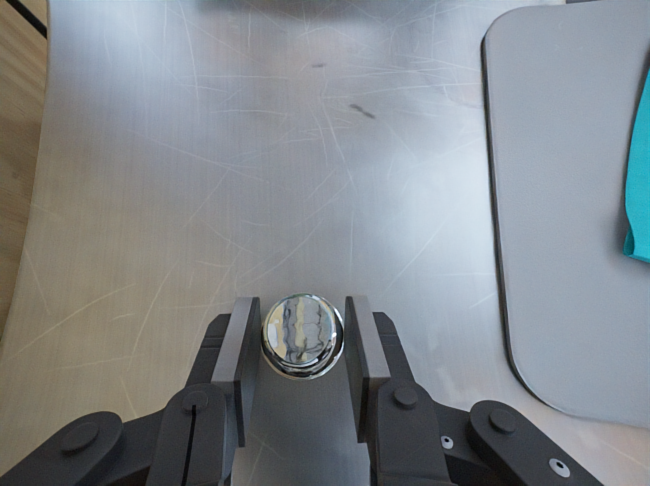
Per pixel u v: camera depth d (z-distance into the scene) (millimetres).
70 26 166
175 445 70
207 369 94
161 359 130
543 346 134
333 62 168
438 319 138
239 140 155
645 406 130
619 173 154
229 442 82
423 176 154
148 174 149
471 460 74
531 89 164
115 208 145
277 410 127
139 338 132
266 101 161
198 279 138
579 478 68
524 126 159
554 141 157
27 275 136
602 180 153
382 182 153
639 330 137
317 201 149
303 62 167
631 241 145
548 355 133
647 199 149
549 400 129
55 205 144
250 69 165
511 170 153
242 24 172
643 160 154
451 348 135
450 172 155
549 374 131
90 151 151
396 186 152
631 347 135
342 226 147
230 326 103
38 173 147
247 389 97
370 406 87
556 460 70
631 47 171
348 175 153
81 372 128
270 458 123
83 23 167
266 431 125
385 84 166
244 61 166
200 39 168
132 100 158
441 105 164
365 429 93
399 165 155
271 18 173
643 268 143
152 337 132
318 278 140
